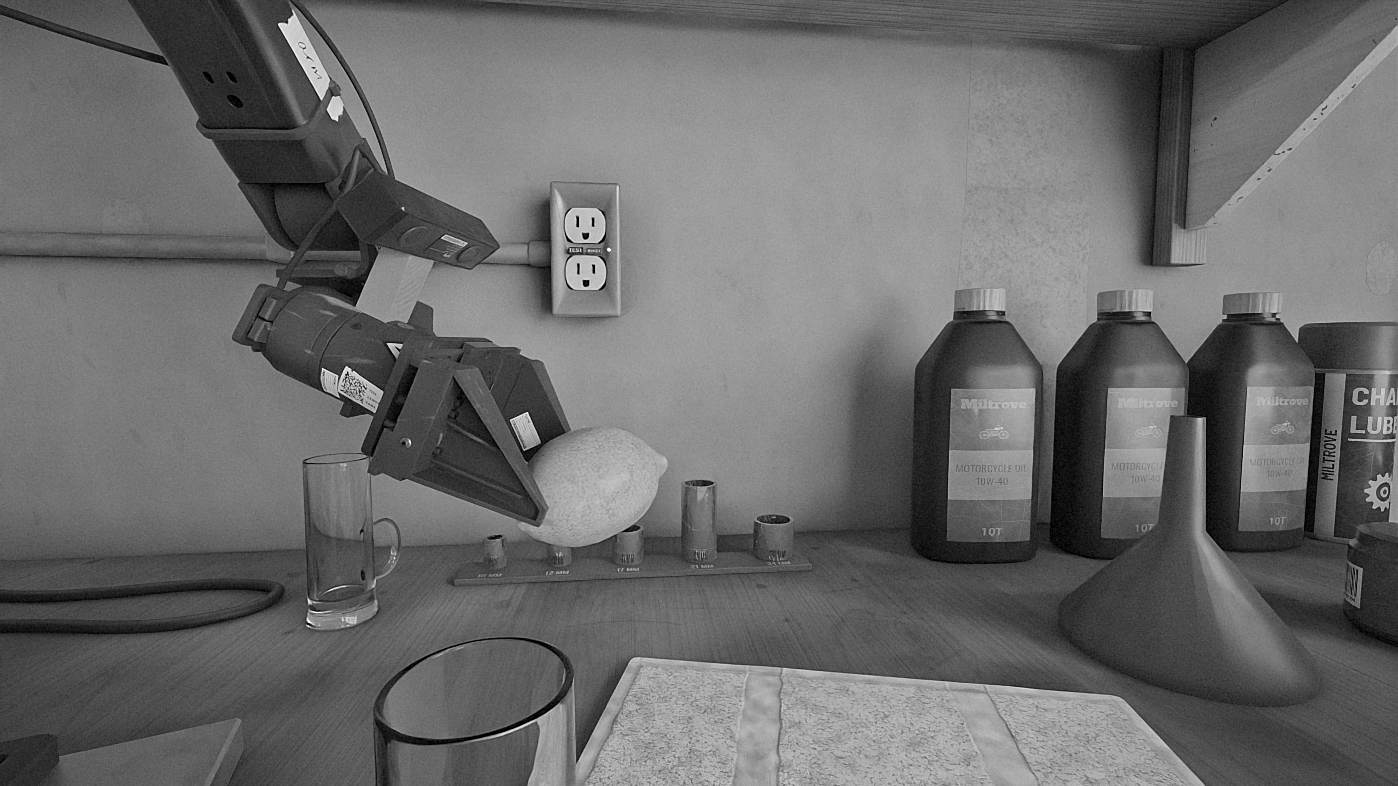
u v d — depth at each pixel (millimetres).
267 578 452
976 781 236
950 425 475
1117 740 261
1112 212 591
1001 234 578
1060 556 502
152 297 495
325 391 363
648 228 539
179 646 350
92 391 494
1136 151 590
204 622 373
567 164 527
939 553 485
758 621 382
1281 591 430
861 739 261
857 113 554
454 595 422
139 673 321
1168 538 340
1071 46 574
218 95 305
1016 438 474
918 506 501
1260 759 255
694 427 556
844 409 573
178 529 510
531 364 414
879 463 580
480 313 527
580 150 527
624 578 453
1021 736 263
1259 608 316
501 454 326
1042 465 601
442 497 534
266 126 317
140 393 499
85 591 411
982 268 579
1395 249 632
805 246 557
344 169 355
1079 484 496
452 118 513
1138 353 483
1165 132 578
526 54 516
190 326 500
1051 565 481
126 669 325
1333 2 449
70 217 484
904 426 581
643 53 528
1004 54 566
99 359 493
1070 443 503
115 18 478
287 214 360
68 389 492
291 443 516
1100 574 367
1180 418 338
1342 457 530
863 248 564
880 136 558
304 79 316
